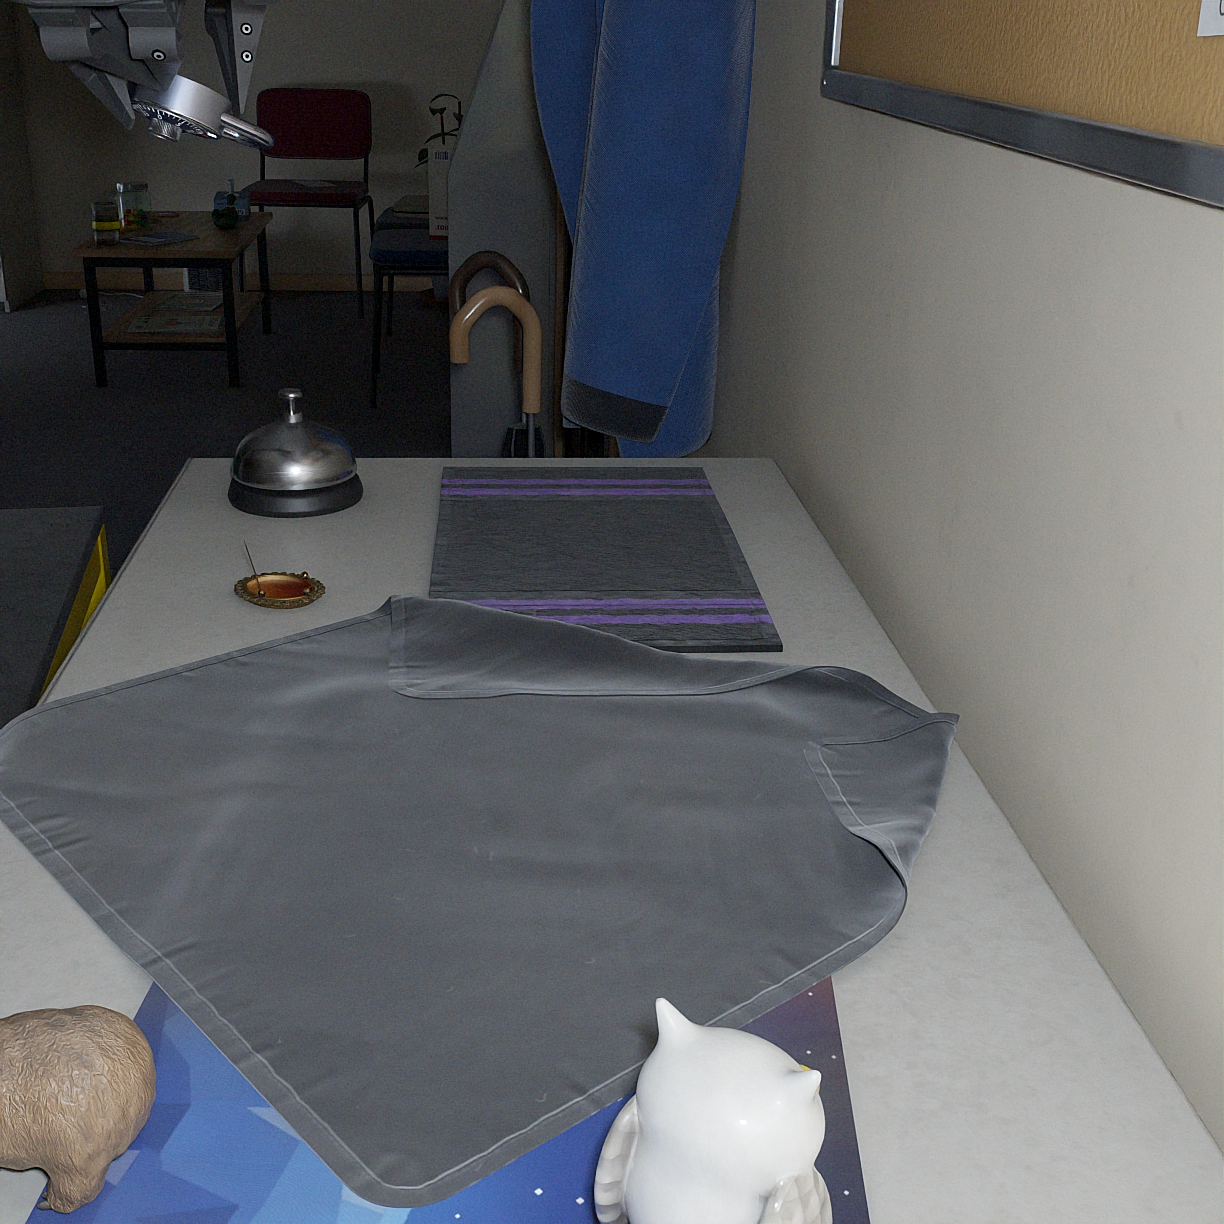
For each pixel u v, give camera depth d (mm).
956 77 660
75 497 3669
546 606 772
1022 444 618
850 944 500
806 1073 322
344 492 920
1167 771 490
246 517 904
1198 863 469
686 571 825
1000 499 645
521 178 3766
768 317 1154
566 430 3925
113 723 643
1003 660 643
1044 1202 399
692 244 1308
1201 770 466
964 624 695
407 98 6052
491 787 593
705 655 730
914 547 773
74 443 4104
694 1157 324
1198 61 438
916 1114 430
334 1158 401
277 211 6180
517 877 533
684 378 1380
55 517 1315
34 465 3907
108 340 4661
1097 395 542
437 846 551
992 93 614
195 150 6058
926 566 753
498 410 3995
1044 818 598
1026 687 616
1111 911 534
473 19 5958
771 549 874
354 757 613
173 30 597
